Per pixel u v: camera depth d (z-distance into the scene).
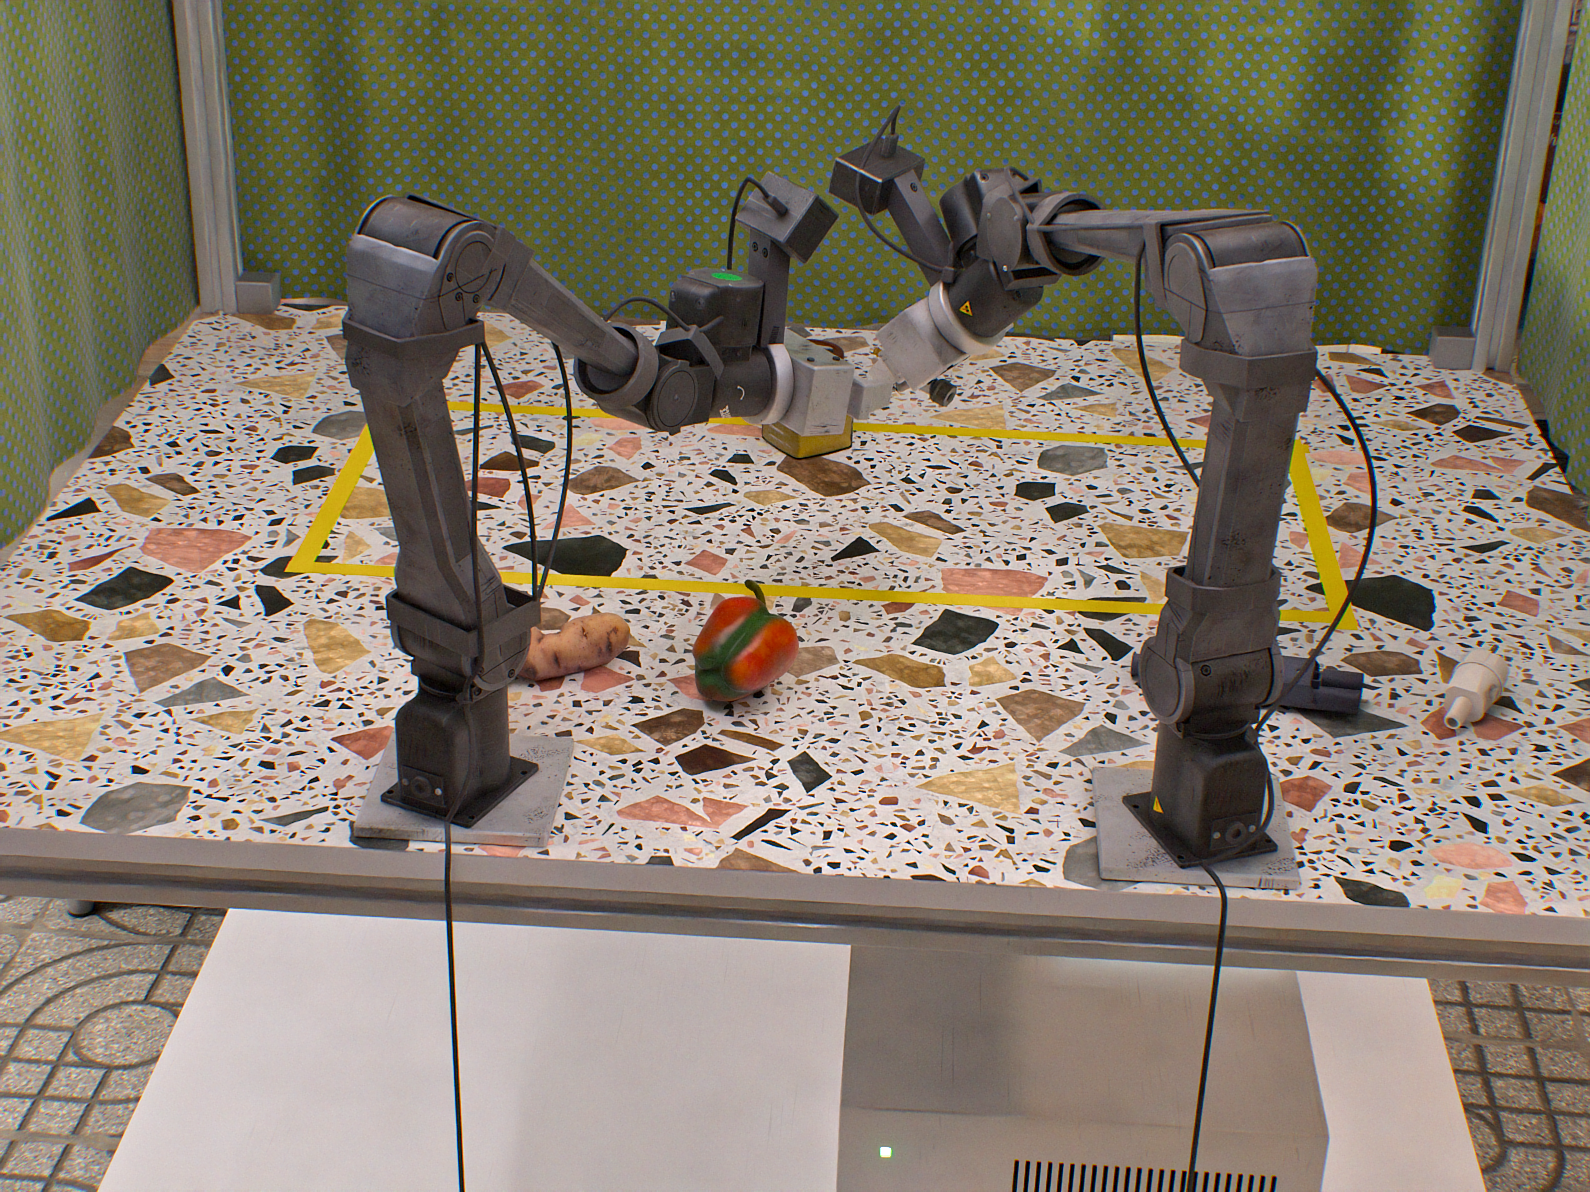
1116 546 2.212
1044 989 2.359
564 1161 2.490
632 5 2.537
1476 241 2.599
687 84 2.569
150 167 2.527
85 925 3.234
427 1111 2.554
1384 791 1.849
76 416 2.325
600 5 2.544
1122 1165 2.207
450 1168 2.476
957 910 1.750
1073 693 1.971
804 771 1.855
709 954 2.813
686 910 1.777
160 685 1.946
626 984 2.758
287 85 2.608
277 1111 2.548
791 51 2.553
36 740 1.867
